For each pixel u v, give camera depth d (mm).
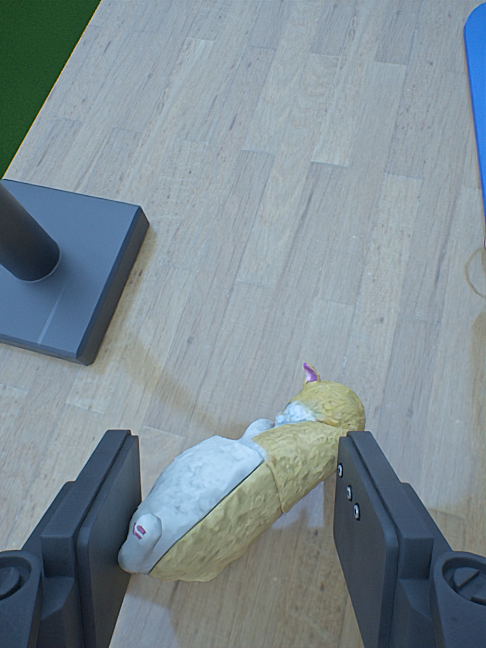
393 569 75
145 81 200
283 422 124
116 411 148
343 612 123
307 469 108
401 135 178
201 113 190
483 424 137
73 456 144
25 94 1282
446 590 65
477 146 172
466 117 178
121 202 164
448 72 187
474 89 180
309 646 120
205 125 188
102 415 147
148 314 159
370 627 83
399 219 164
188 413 145
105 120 193
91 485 85
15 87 1296
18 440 147
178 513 94
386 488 85
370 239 162
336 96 188
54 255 153
